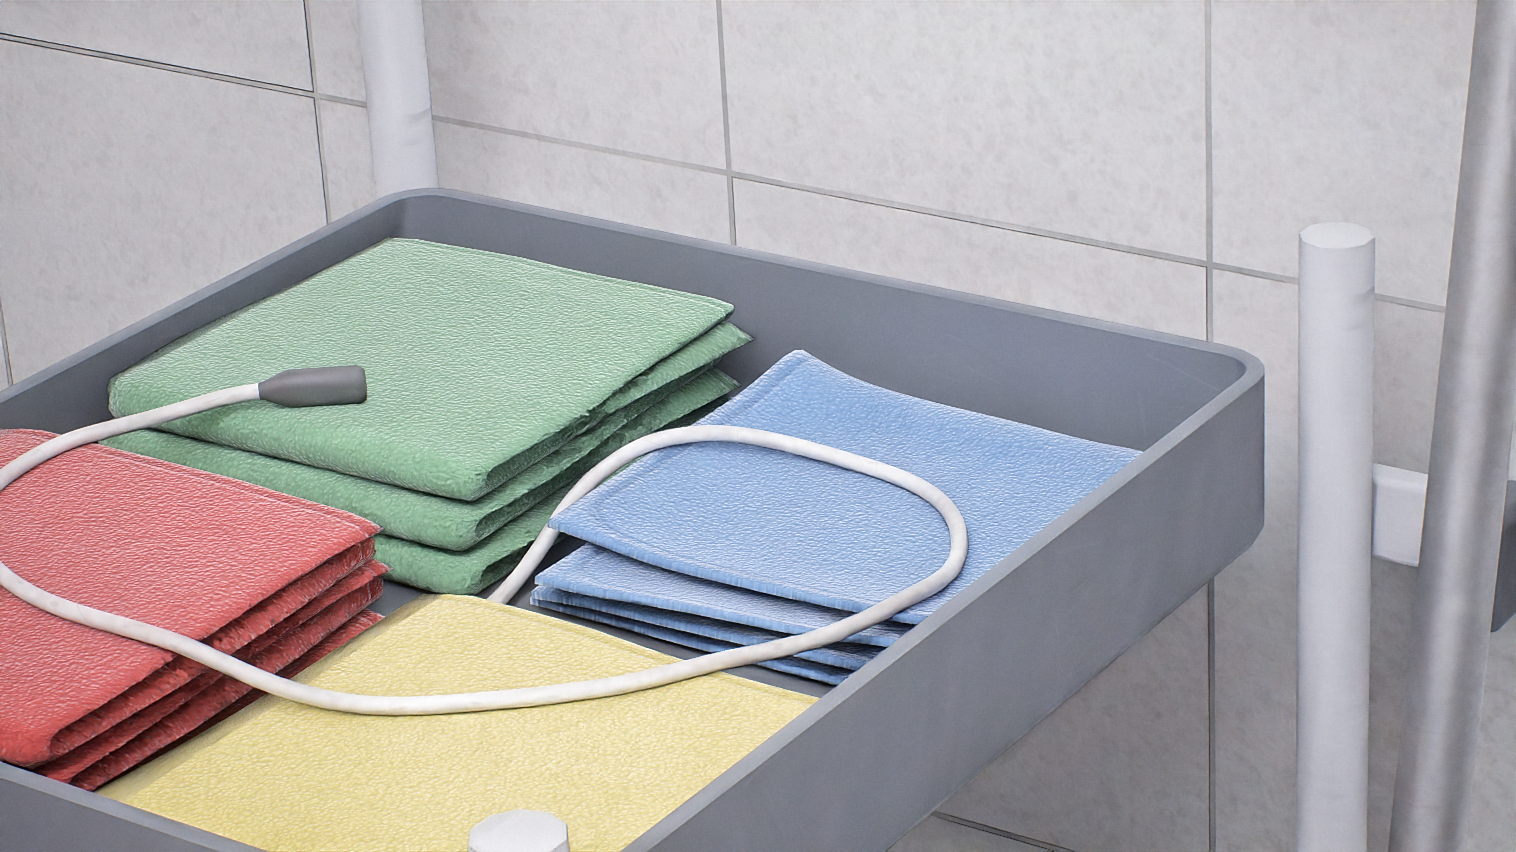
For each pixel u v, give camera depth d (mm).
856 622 1104
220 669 1073
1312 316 1196
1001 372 1268
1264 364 1308
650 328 1272
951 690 1067
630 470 1214
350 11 1491
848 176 1381
